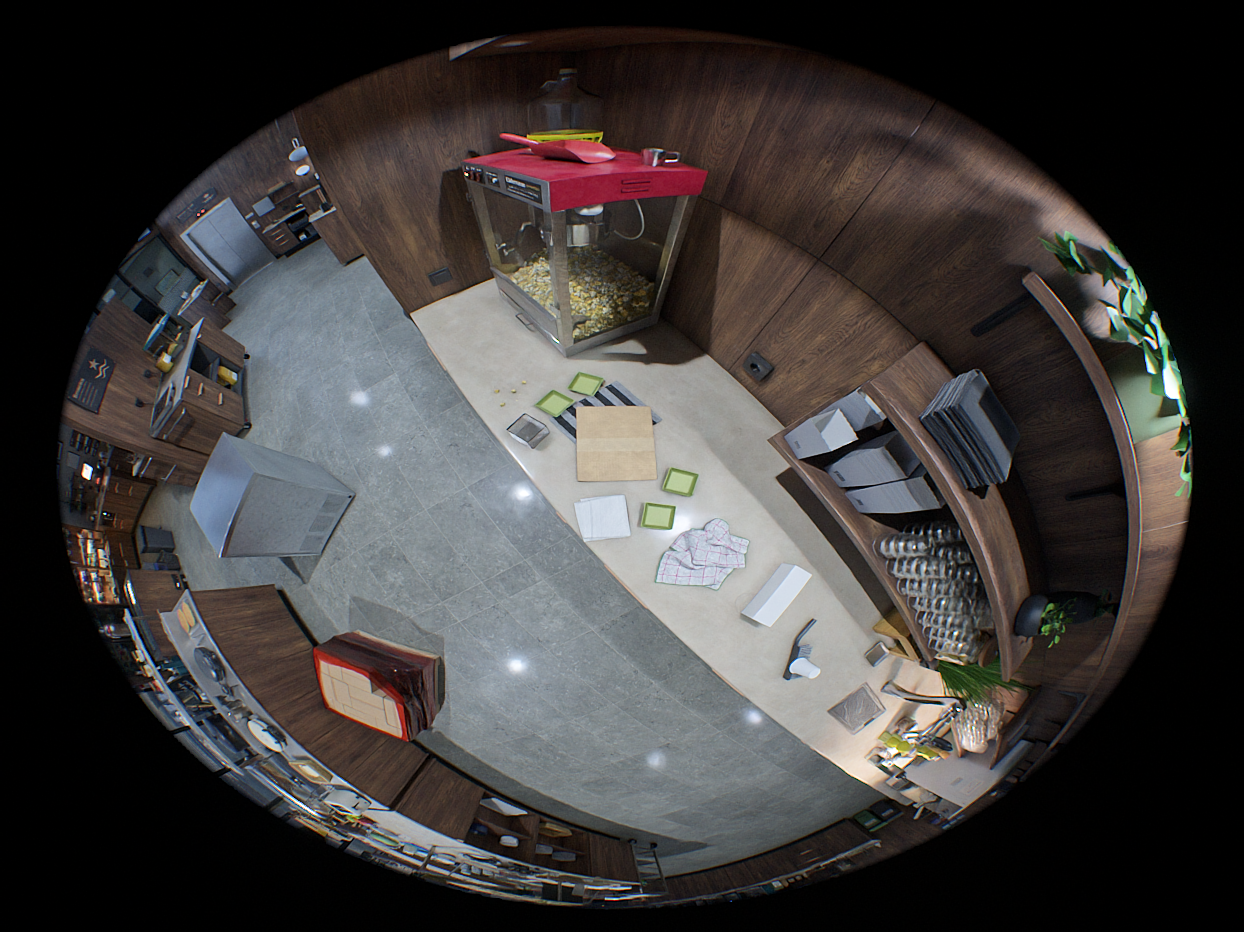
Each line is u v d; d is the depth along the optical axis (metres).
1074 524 0.250
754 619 0.784
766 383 0.952
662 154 0.349
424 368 1.971
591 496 0.919
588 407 0.981
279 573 1.466
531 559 1.713
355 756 0.661
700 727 1.460
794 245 0.495
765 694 0.778
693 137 0.339
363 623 1.477
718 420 1.015
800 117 0.153
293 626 1.244
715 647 0.822
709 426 1.006
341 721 0.874
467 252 0.909
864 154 0.174
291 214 1.618
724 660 0.811
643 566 0.877
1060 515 0.288
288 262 2.353
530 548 1.729
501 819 0.811
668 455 0.969
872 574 0.917
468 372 0.994
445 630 1.542
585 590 1.690
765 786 1.230
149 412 0.703
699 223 0.617
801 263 0.525
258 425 1.732
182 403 0.890
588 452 0.941
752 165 0.351
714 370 1.067
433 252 0.820
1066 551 0.272
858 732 0.712
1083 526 0.224
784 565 0.884
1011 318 0.238
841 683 0.793
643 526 0.887
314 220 1.357
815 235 0.435
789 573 0.826
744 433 1.011
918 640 0.573
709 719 1.483
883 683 0.791
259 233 1.580
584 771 1.277
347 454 1.764
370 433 1.817
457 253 0.888
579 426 0.961
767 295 0.681
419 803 0.542
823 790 1.147
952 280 0.289
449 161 0.439
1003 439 0.293
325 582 1.515
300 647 1.153
